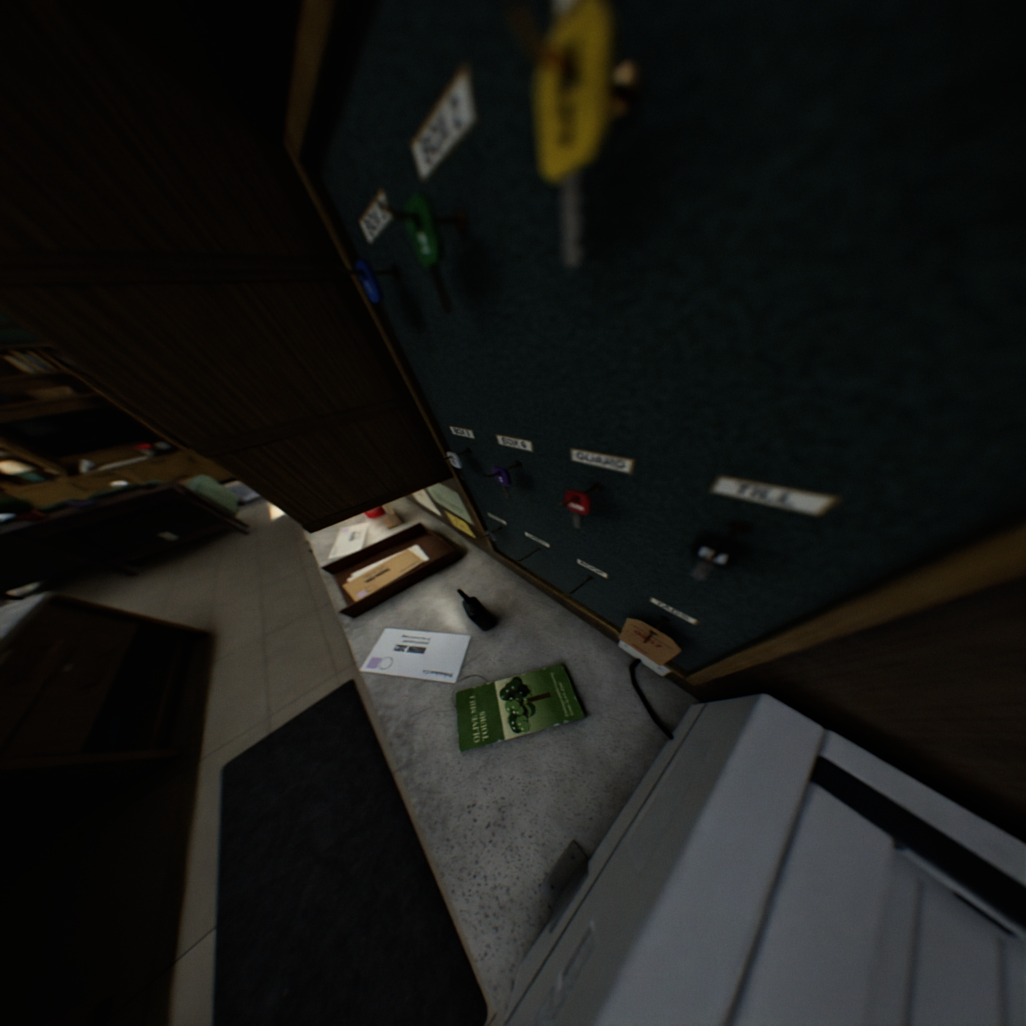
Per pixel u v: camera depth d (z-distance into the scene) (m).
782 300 0.087
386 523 1.015
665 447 0.151
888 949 0.158
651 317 0.114
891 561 0.115
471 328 0.192
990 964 0.151
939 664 0.143
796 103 0.065
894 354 0.080
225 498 2.940
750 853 0.177
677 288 0.103
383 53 0.116
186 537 2.488
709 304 0.100
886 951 0.158
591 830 0.328
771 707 0.239
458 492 0.557
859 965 0.143
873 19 0.055
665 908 0.165
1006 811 0.176
